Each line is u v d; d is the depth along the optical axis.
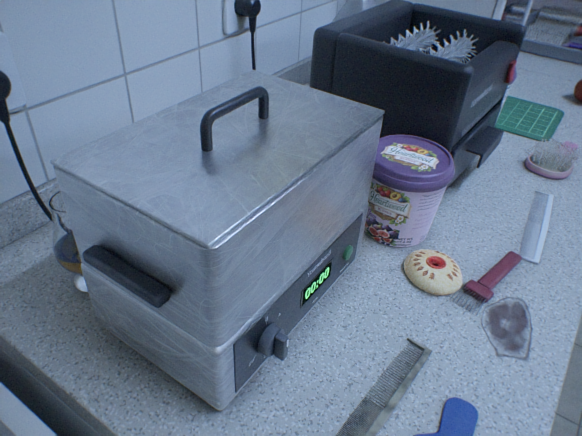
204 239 0.313
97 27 0.603
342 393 0.460
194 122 0.443
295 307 0.477
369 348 0.504
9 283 0.553
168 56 0.718
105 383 0.457
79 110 0.627
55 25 0.558
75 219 0.402
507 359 0.500
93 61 0.617
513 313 0.551
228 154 0.400
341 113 0.472
